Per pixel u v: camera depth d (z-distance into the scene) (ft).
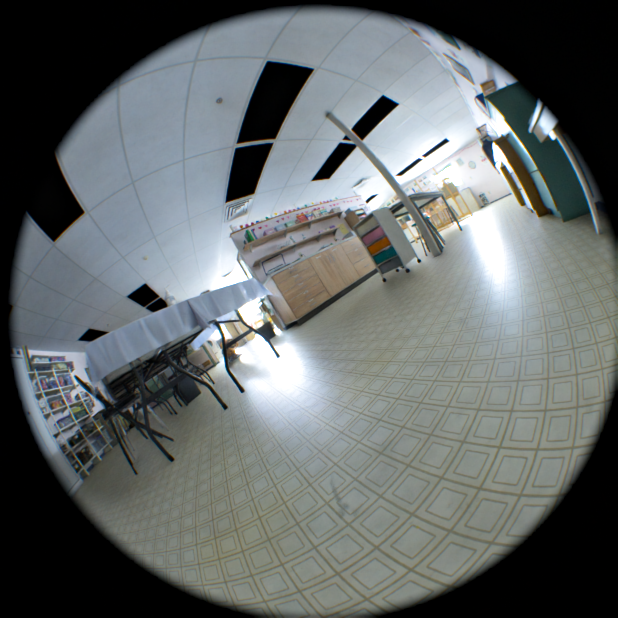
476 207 15.682
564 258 0.912
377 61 2.339
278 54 1.666
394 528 0.488
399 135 8.862
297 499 0.969
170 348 5.879
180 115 2.448
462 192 15.904
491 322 1.483
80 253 3.258
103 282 5.848
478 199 15.814
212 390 3.710
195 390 7.319
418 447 0.950
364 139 8.509
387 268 7.367
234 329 23.949
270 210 12.680
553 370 0.530
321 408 2.102
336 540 0.538
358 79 3.467
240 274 23.505
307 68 2.577
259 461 1.602
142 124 1.762
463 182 16.203
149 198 4.698
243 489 1.226
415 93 4.385
